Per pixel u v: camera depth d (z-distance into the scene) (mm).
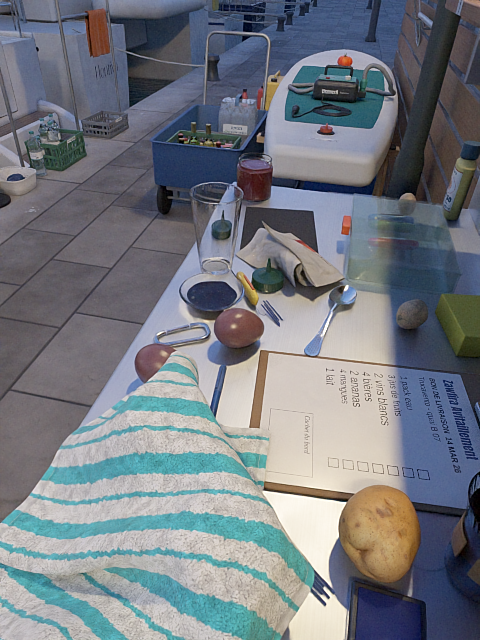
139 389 467
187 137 2904
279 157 1900
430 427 569
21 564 414
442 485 505
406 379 635
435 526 473
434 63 1525
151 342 685
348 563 441
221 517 366
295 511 481
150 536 365
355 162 1849
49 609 364
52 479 496
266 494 495
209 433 434
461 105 1479
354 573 434
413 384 627
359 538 403
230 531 356
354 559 414
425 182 1903
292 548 366
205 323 714
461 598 419
